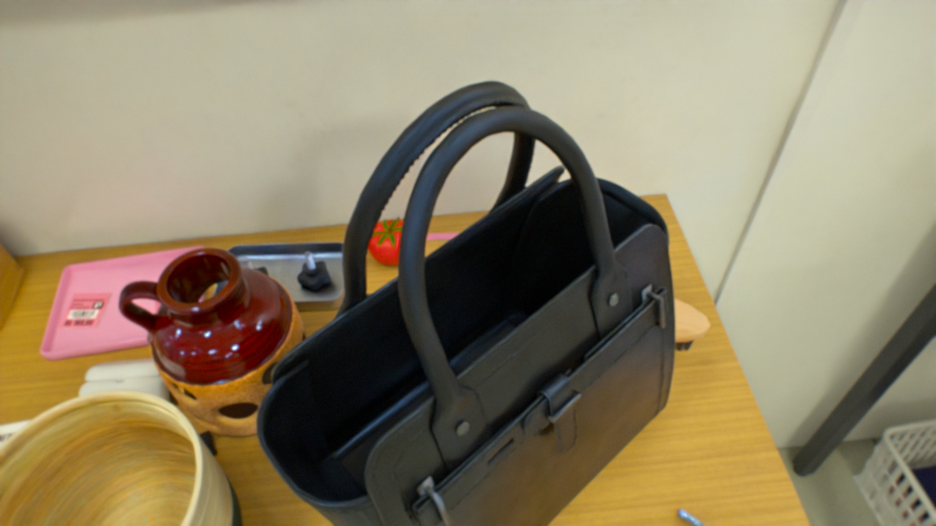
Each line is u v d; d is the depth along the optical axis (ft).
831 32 2.306
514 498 1.650
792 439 4.958
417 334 1.232
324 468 2.080
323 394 1.839
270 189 2.630
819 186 2.924
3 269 2.548
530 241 2.136
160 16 2.060
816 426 4.825
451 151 1.159
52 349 2.428
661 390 2.007
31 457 1.718
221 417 2.076
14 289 2.603
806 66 2.437
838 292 3.559
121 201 2.602
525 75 2.349
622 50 2.311
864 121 2.665
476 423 1.415
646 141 2.633
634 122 2.555
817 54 2.402
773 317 3.681
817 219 3.091
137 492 2.013
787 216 3.054
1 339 2.480
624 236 1.919
